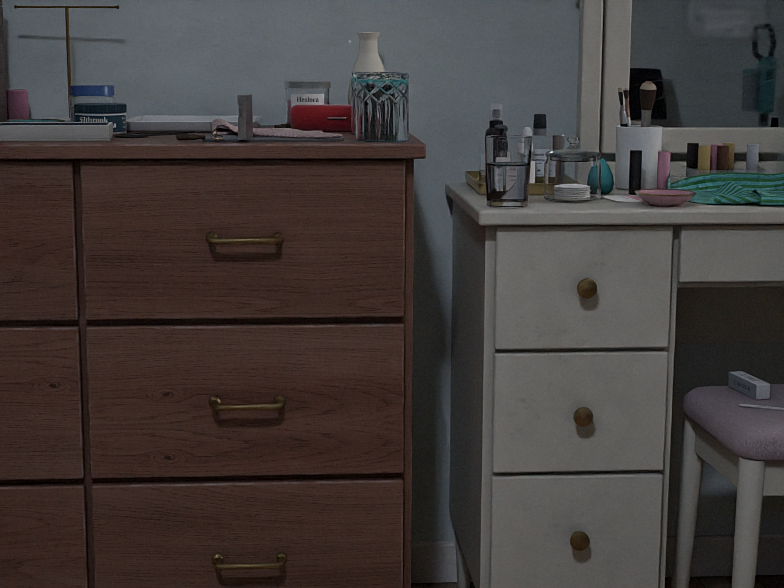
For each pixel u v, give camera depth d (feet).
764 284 6.991
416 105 8.147
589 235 6.822
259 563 6.818
